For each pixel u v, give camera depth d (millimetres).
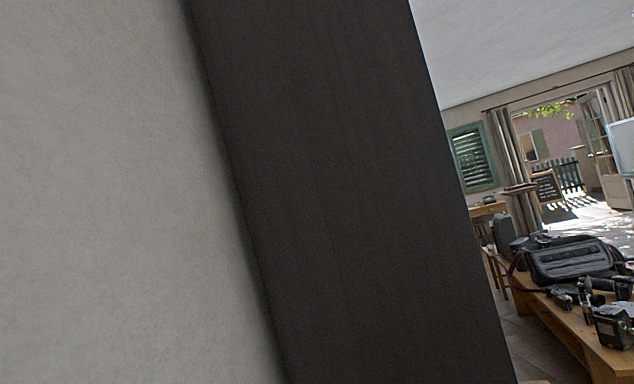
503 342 335
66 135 247
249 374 377
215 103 467
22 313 193
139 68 340
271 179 408
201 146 407
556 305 1836
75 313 220
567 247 2063
